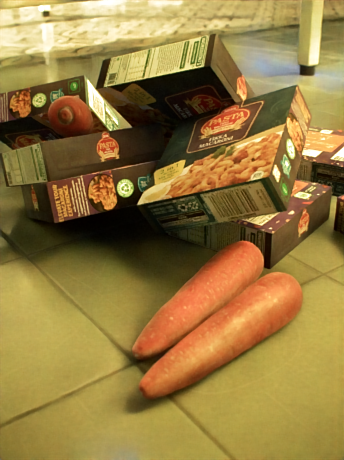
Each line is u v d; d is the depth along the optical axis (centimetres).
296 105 52.1
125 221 63.6
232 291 46.9
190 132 57.0
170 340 42.4
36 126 69.3
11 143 73.1
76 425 37.4
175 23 197.6
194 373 38.8
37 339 45.5
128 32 182.4
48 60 145.2
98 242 59.4
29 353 44.0
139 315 48.0
